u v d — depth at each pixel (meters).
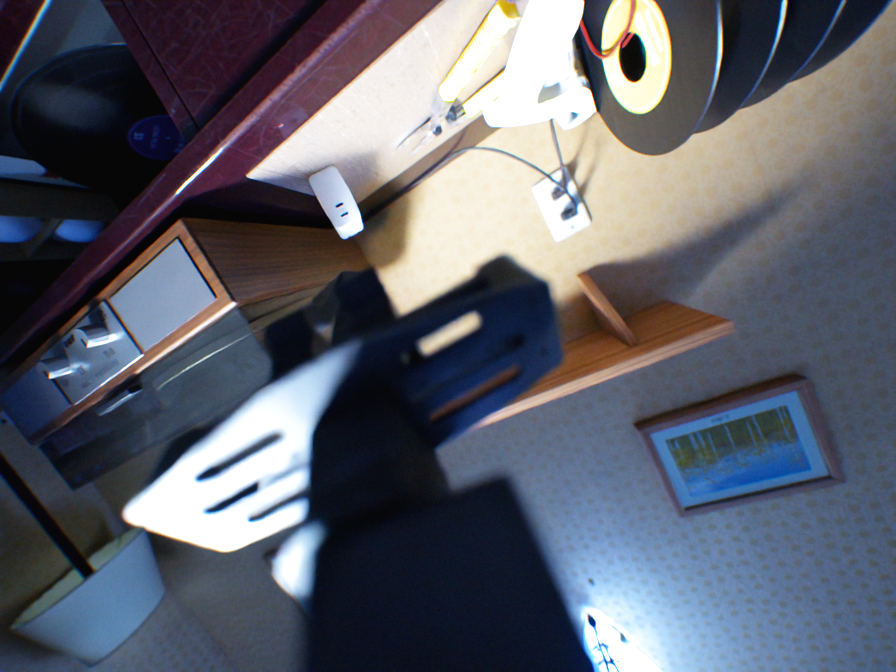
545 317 0.091
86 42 0.291
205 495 0.091
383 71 0.236
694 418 0.581
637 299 0.570
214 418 0.889
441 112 0.319
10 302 0.421
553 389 0.485
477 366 0.097
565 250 0.575
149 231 0.268
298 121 0.239
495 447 0.714
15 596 0.879
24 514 0.953
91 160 0.404
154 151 0.444
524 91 0.292
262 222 0.372
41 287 0.456
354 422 0.082
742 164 0.488
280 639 1.102
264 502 0.101
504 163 0.560
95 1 0.269
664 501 0.659
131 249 0.278
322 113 0.243
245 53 0.210
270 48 0.206
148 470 1.017
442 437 0.110
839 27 0.201
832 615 0.643
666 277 0.551
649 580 0.716
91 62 0.306
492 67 0.319
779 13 0.173
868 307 0.499
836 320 0.513
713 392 0.582
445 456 0.750
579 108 0.354
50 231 0.428
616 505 0.685
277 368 0.107
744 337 0.548
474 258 0.615
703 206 0.512
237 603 1.103
